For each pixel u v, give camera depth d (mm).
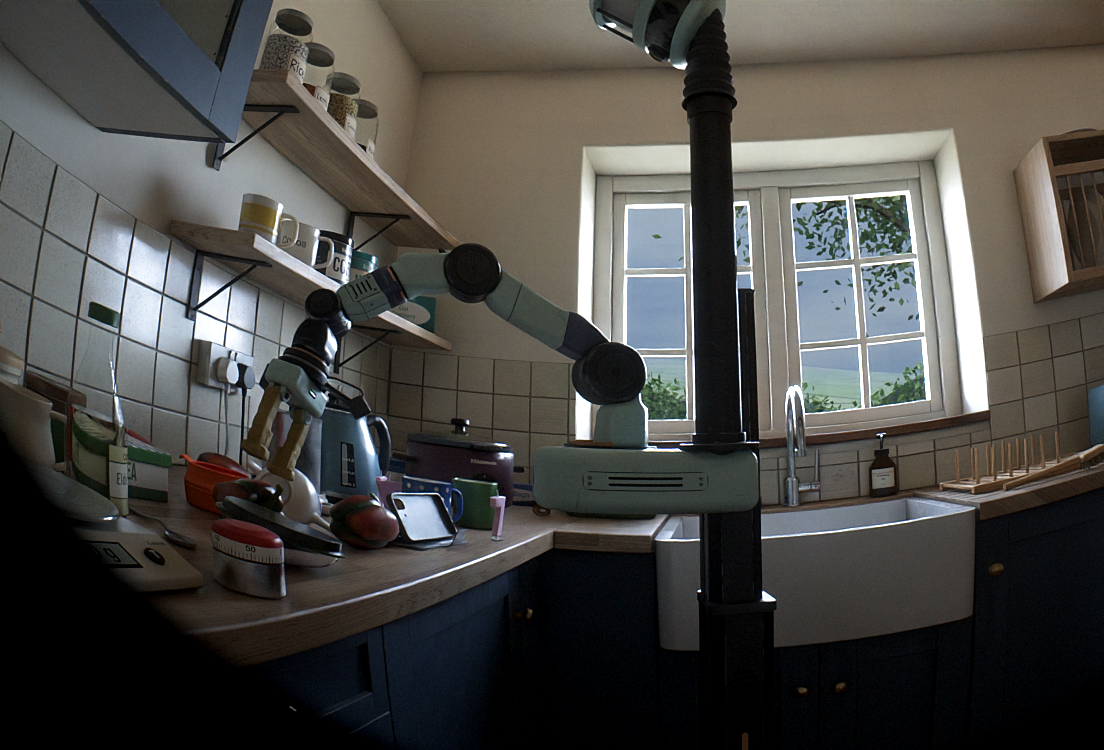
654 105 2256
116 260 827
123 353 782
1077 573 945
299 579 414
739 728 545
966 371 1883
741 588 688
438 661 570
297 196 1477
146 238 918
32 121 693
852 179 2337
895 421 1878
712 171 896
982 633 898
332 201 1645
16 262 598
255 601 312
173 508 507
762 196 2323
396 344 1791
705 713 593
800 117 2212
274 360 688
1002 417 1641
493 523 898
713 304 802
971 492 1242
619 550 1048
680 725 828
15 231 612
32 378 509
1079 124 2130
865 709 828
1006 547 1010
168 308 935
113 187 863
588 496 652
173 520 454
